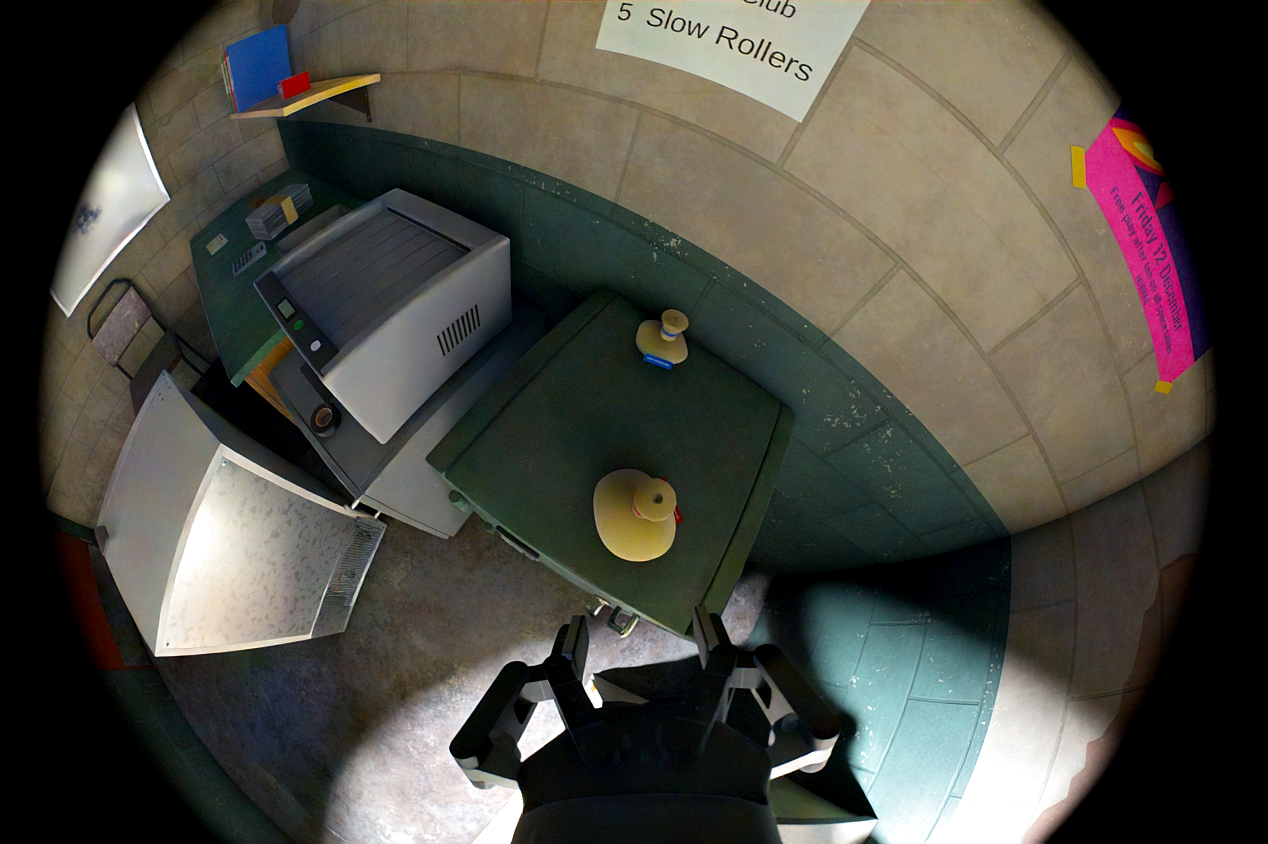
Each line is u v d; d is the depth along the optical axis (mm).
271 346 507
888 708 447
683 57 243
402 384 489
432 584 998
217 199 542
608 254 559
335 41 257
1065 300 157
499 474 408
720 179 363
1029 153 96
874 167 243
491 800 638
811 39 162
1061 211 103
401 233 507
